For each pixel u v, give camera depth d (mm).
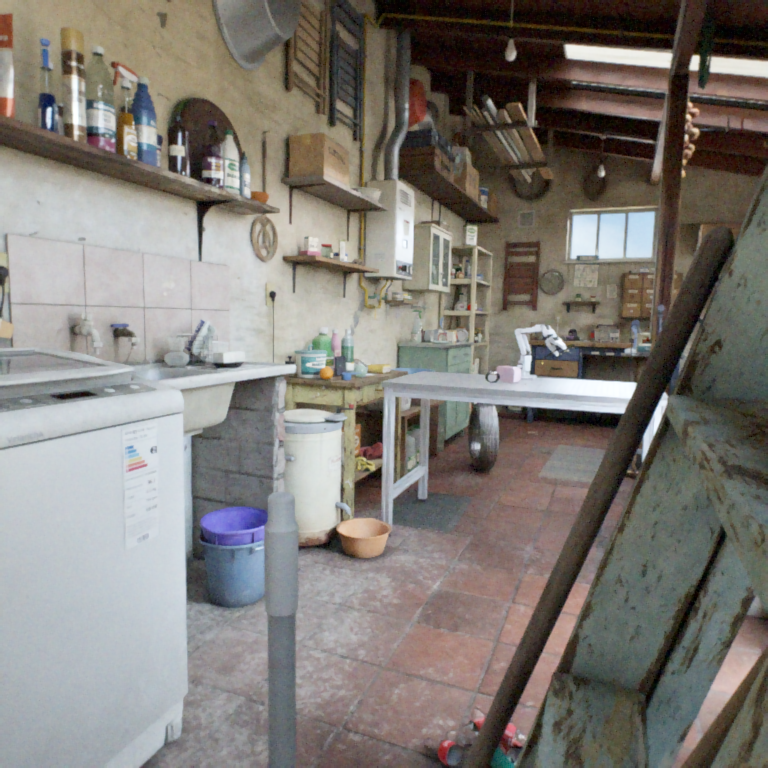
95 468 1172
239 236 2738
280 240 3066
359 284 3993
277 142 2983
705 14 2835
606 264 6242
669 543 520
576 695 531
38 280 1798
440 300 5788
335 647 1901
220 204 2428
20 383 1104
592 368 6396
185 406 1840
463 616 2119
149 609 1336
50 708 1109
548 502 3473
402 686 1708
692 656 521
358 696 1658
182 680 1458
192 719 1549
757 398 483
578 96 4695
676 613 523
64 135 1709
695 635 519
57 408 1096
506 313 6697
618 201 6139
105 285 2032
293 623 439
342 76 3541
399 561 2584
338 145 3114
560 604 601
